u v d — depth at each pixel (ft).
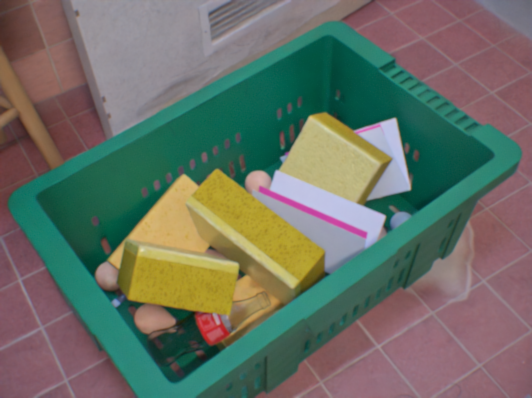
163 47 3.913
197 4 3.895
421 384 3.213
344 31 3.701
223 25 4.246
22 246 3.829
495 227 3.746
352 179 3.245
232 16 4.235
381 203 3.823
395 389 3.204
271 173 4.001
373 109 3.689
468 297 3.488
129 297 2.693
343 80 3.789
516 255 3.628
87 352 3.401
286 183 3.380
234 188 3.066
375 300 3.372
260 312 3.248
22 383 3.316
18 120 4.463
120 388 3.274
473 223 3.771
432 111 3.322
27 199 3.073
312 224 3.164
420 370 3.257
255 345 2.571
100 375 3.321
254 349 2.561
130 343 2.602
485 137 3.169
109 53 3.677
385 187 3.536
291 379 3.259
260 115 3.731
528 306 3.438
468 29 4.812
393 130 3.540
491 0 4.984
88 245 3.477
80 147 4.283
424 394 3.183
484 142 3.150
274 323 2.624
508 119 4.250
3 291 3.649
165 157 3.465
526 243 3.676
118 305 3.499
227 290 2.802
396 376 3.243
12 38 4.141
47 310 3.563
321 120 3.313
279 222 2.983
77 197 3.254
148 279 2.714
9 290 3.651
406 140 3.583
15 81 3.417
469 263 3.610
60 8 4.182
